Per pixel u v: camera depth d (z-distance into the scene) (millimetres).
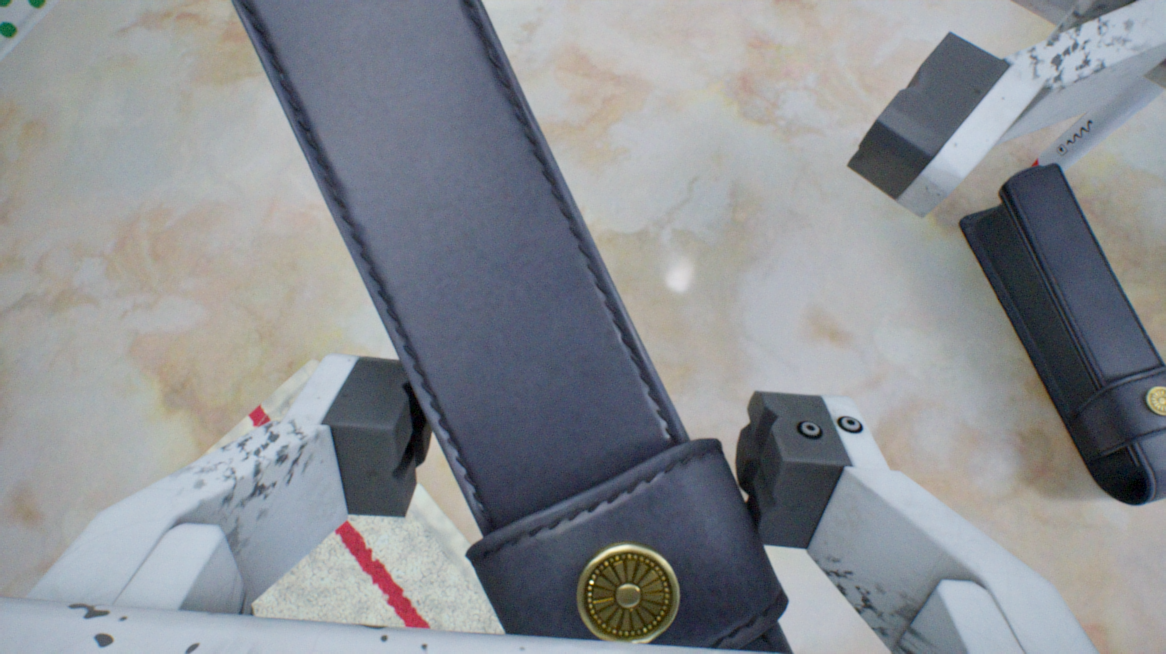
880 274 347
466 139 81
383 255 81
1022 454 312
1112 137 361
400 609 310
